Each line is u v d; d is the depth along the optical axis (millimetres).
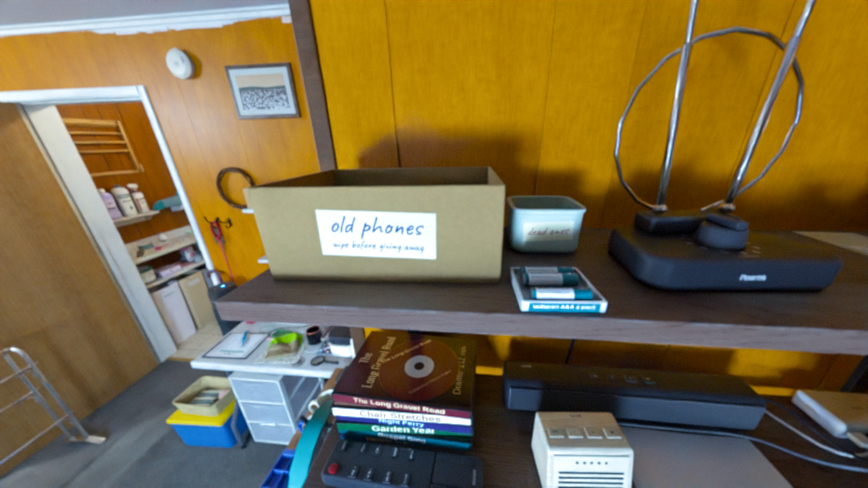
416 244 232
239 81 1450
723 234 222
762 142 351
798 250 218
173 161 1679
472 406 365
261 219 235
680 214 264
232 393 1774
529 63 346
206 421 1660
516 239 298
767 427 402
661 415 398
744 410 379
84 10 1321
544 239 290
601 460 310
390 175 363
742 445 378
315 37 362
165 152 1652
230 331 1662
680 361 486
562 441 321
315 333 1494
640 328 191
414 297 223
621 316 193
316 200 224
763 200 376
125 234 2505
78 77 1554
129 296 2220
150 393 2156
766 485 335
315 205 226
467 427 355
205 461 1683
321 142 406
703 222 239
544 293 200
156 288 2702
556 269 234
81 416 1947
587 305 196
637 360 495
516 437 396
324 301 221
